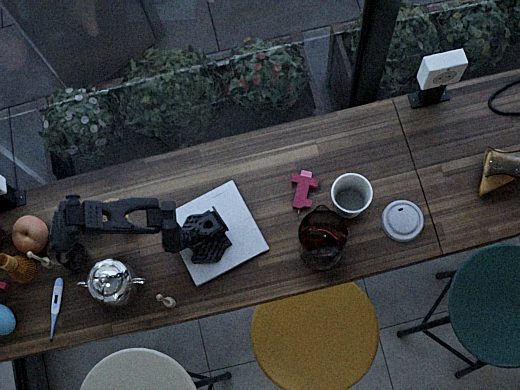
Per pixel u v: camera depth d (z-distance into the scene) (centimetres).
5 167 239.1
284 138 133.3
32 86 248.6
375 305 215.1
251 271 125.7
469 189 127.5
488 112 132.0
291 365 148.0
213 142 134.1
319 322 150.6
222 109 201.0
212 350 214.3
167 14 253.7
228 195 129.3
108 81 246.6
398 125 132.5
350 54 204.1
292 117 198.8
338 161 131.0
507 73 134.4
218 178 131.7
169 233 105.2
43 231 125.1
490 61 196.2
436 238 125.1
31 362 203.7
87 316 125.1
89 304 125.8
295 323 150.9
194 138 186.9
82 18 205.8
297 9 250.4
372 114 133.6
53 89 247.4
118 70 247.7
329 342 149.1
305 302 152.1
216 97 188.3
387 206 127.4
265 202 129.6
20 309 126.4
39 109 200.0
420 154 130.3
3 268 118.4
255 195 130.1
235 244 126.3
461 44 191.0
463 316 148.3
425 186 128.3
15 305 126.7
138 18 228.5
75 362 215.9
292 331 150.4
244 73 187.1
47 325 125.1
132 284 121.1
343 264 124.9
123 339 217.3
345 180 122.9
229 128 199.2
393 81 191.9
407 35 180.9
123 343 216.9
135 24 230.1
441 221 126.0
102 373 150.0
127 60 245.1
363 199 126.1
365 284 217.4
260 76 183.5
